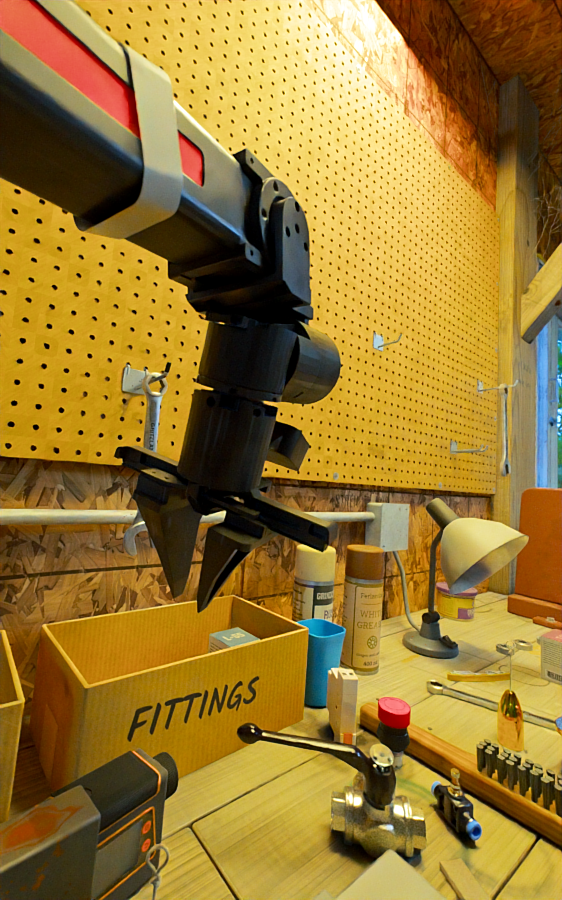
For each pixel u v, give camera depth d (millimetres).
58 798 233
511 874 337
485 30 1297
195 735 418
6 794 315
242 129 697
